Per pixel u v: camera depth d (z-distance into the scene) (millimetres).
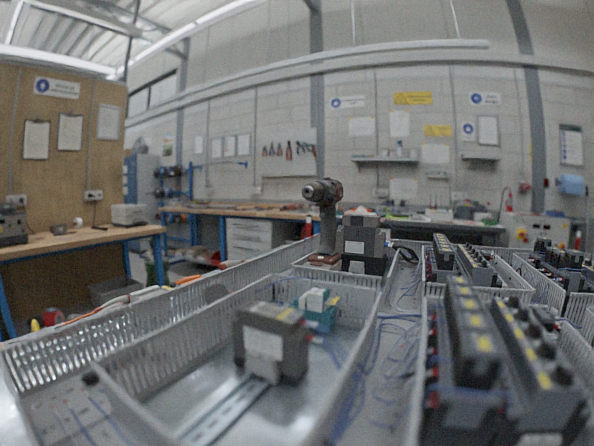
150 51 3210
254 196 3528
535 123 1852
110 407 220
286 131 3177
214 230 3944
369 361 346
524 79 1822
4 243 989
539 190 1929
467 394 166
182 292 442
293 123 3139
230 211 2765
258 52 3246
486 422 151
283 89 3144
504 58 1848
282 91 3149
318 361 356
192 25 2691
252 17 3220
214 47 3602
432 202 2508
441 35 2164
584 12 1181
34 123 1370
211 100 3720
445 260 517
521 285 416
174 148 4213
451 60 2151
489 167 2177
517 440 135
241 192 3623
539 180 1917
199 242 4136
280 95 3174
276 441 212
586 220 1669
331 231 646
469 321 214
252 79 3274
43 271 1553
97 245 1475
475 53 1992
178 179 4221
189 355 353
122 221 1828
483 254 644
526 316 236
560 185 1744
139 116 4693
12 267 1312
